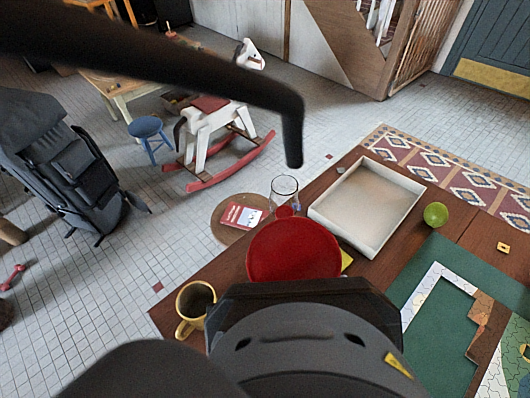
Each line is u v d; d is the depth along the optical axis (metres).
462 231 0.727
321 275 0.223
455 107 2.325
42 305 1.361
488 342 0.554
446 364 0.535
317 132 2.168
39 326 1.297
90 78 1.892
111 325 1.290
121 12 3.201
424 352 0.549
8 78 2.926
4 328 1.297
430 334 0.569
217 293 0.642
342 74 2.556
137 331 1.269
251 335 0.086
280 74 2.791
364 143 2.058
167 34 2.220
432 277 0.644
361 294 0.153
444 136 2.088
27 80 2.884
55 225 1.671
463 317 0.588
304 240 0.241
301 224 0.250
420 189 0.789
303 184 1.820
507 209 1.634
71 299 1.375
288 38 2.763
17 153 1.079
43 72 2.990
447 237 0.717
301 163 0.071
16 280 1.450
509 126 2.140
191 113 1.502
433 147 2.005
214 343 0.126
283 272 0.229
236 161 1.984
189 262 1.484
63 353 1.221
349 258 0.661
